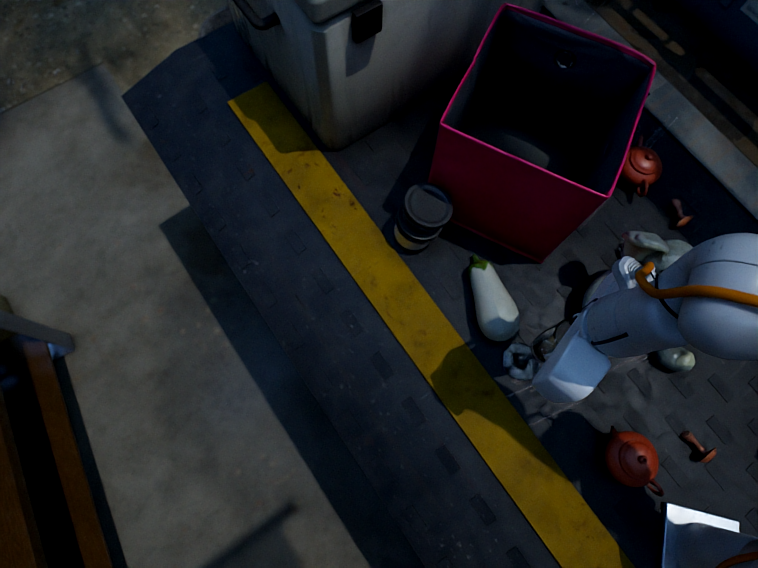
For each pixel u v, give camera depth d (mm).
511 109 1001
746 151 1061
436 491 840
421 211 850
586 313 589
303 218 970
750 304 356
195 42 1096
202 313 1650
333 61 778
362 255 943
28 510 1067
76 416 1530
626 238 795
